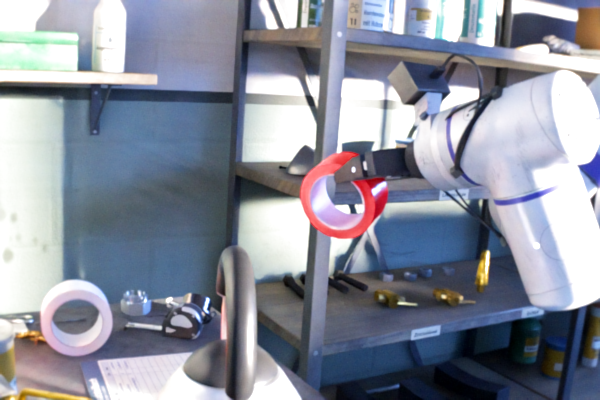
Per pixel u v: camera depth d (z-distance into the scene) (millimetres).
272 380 621
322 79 1398
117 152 1675
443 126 772
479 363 2360
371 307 1776
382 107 2044
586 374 2279
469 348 2393
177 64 1706
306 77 1896
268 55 1826
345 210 2051
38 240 1619
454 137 754
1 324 819
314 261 1456
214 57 1751
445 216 2258
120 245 1726
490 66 2230
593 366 2344
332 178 1431
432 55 1741
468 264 2253
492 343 2509
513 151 705
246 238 1904
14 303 1617
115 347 1073
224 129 1806
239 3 1718
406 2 2013
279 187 1584
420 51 1561
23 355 1011
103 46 1470
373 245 2101
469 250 2346
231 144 1788
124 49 1511
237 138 1763
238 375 545
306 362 1500
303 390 974
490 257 2407
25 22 1504
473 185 787
